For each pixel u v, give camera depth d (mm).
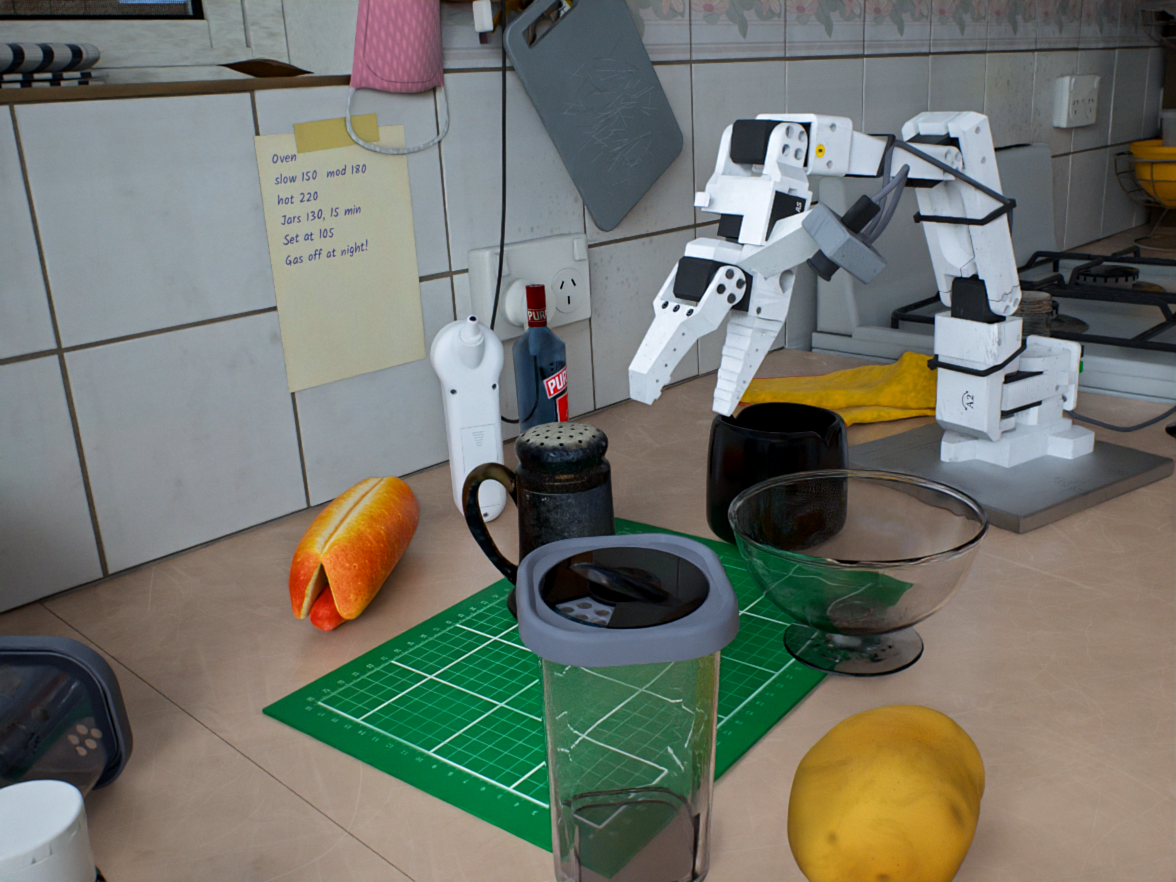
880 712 428
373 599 676
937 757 399
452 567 716
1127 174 1906
